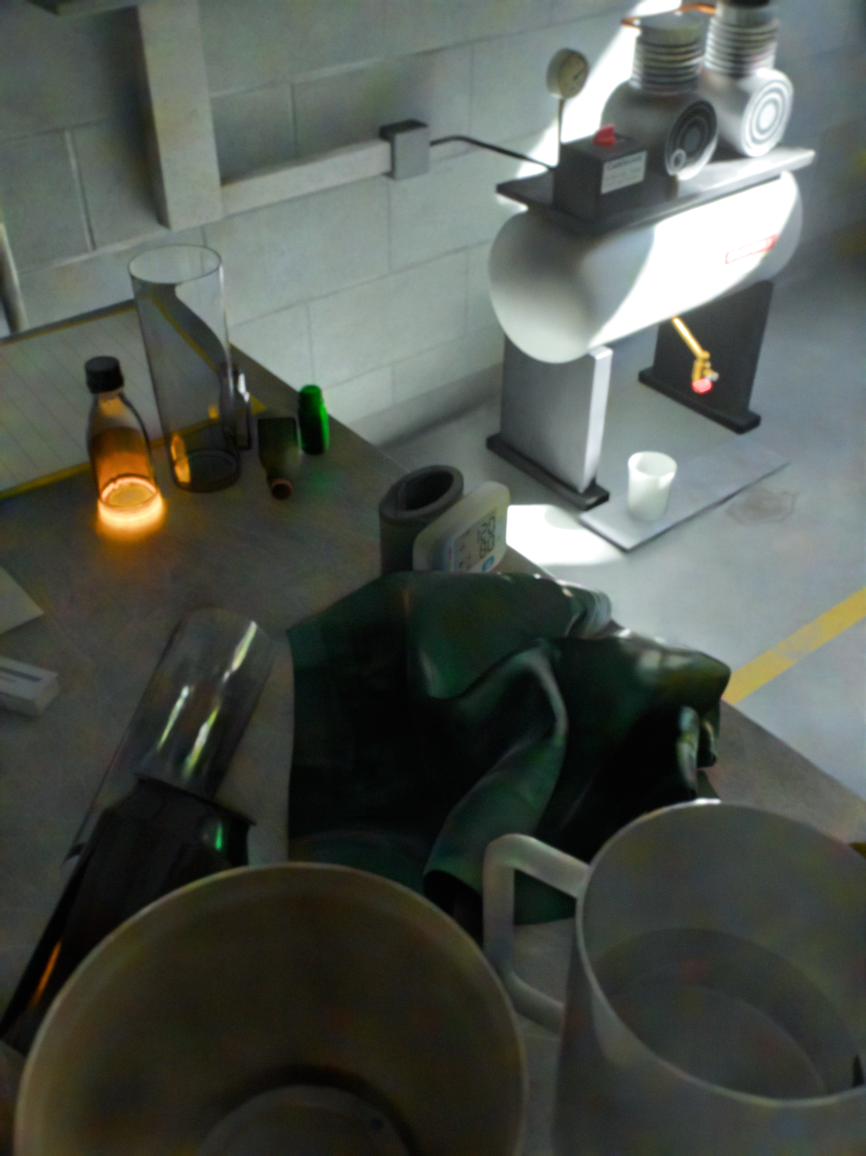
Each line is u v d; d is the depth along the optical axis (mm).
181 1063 436
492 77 2172
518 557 737
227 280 2032
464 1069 417
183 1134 433
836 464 2443
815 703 1887
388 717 587
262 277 2075
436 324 2410
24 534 757
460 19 2061
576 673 557
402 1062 443
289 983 450
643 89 2003
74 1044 387
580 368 2159
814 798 581
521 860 400
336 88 1973
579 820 562
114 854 440
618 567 2169
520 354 2288
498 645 591
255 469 817
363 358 2329
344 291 2210
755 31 2062
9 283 1372
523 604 595
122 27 1696
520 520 2287
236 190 1907
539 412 2314
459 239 2329
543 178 2105
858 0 2742
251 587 714
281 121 1939
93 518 771
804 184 2988
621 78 2384
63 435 846
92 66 1697
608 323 2063
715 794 580
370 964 441
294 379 2244
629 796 523
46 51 1646
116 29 1692
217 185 1869
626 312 2077
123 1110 414
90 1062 399
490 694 531
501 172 2308
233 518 771
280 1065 454
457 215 2292
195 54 1734
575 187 1939
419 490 698
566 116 2341
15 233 1752
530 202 2028
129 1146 412
